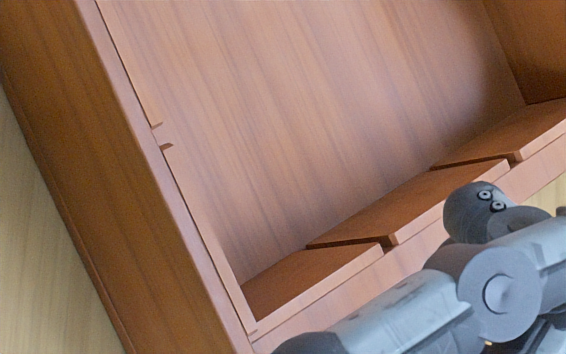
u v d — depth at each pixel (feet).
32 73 1.217
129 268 1.225
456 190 0.953
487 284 0.752
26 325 1.236
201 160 1.384
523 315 0.761
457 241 0.943
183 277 1.164
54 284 1.266
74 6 1.125
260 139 1.440
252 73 1.451
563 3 1.621
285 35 1.491
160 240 1.167
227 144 1.410
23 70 1.228
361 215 1.482
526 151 1.493
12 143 1.269
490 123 1.673
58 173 1.253
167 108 1.370
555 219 0.806
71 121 1.199
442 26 1.653
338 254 1.348
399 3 1.614
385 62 1.580
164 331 1.225
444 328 0.737
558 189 1.760
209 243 1.160
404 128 1.578
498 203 0.926
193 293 1.162
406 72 1.599
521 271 0.765
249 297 1.317
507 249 0.763
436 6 1.653
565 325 0.814
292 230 1.442
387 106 1.568
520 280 0.764
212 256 1.159
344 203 1.496
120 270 1.239
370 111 1.549
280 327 1.230
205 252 1.156
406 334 0.728
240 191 1.408
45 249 1.268
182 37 1.401
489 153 1.530
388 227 1.377
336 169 1.499
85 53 1.139
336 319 1.274
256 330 1.176
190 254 1.145
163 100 1.369
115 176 1.180
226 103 1.420
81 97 1.171
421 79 1.612
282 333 1.230
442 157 1.608
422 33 1.629
